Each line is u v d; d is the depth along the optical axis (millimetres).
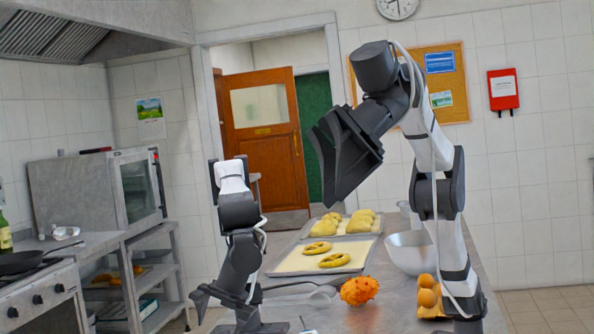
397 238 1821
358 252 2059
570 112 3751
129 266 3240
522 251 3902
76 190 3269
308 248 2154
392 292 1580
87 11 2542
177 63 4294
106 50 3966
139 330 3262
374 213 2632
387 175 4049
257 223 1078
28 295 2296
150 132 4390
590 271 3817
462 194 1014
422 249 1625
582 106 3731
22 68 3431
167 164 4389
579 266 3830
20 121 3368
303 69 8481
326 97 8750
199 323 1109
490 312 1333
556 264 3862
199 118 4284
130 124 4423
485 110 3867
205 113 4270
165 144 4376
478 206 3937
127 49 3931
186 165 4357
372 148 788
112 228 3243
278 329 1379
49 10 2261
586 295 3615
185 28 3683
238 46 7994
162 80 4332
